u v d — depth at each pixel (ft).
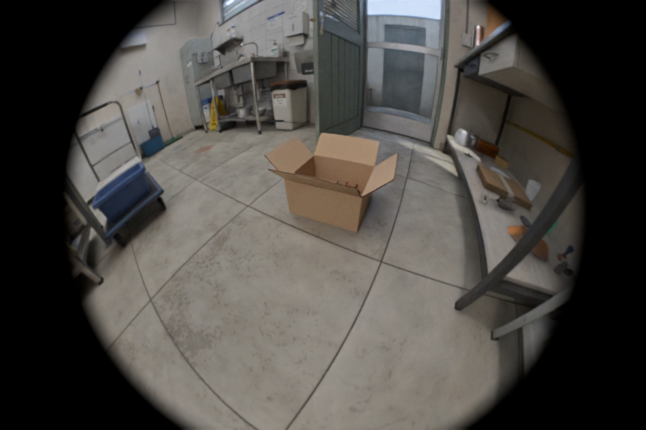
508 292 0.870
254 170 3.690
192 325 1.224
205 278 1.700
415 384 0.853
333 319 1.450
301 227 2.386
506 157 3.221
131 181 1.793
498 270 0.883
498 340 0.901
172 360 0.857
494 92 2.793
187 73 6.190
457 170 3.832
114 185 1.835
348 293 1.662
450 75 3.336
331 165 2.808
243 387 0.858
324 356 1.165
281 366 1.071
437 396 0.704
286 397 0.842
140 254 1.792
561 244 1.011
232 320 1.367
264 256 2.014
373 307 1.524
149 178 2.839
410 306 1.481
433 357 1.015
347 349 1.211
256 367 1.034
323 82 3.256
